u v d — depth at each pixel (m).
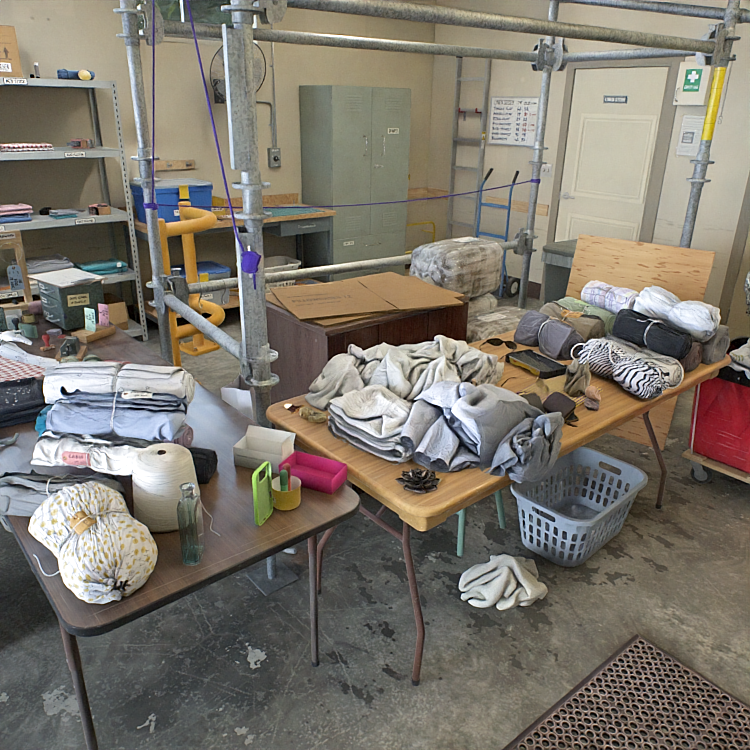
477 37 6.091
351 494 1.752
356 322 2.711
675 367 2.387
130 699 2.003
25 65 4.329
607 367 2.397
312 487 1.767
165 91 4.962
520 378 2.450
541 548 2.663
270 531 1.594
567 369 2.357
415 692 2.048
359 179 5.798
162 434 1.692
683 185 4.976
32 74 4.111
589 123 5.447
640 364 2.299
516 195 6.174
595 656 2.197
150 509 1.550
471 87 6.278
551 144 5.760
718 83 3.105
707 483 3.236
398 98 5.806
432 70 6.591
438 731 1.922
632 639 2.264
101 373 1.854
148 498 1.542
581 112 5.479
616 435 3.676
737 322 4.901
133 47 2.601
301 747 1.865
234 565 1.477
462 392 1.878
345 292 3.068
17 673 2.084
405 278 3.328
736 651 2.231
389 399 2.084
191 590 1.416
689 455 3.180
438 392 1.947
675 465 3.394
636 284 3.548
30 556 1.489
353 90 5.474
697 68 4.616
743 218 4.696
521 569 2.424
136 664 2.127
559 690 2.066
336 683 2.074
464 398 1.826
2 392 2.199
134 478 1.554
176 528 1.579
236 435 2.049
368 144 5.745
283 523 1.625
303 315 2.711
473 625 2.317
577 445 2.120
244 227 2.022
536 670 2.138
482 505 3.017
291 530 1.599
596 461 2.959
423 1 6.261
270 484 1.639
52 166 4.616
